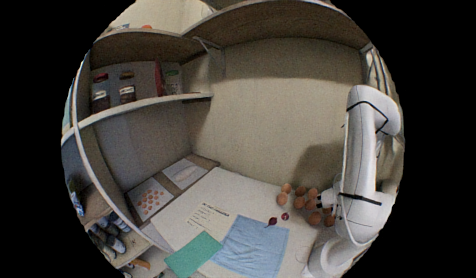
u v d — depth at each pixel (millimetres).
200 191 453
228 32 283
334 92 282
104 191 163
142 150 521
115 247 129
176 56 464
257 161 589
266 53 358
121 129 390
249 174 653
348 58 181
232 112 556
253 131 536
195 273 151
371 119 71
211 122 655
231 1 244
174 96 362
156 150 606
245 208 368
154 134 579
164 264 337
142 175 528
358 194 65
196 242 231
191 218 324
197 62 539
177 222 301
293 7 102
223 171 588
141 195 418
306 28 181
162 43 285
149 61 416
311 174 449
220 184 495
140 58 331
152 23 284
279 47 320
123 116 388
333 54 216
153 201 400
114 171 365
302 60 300
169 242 224
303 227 256
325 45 216
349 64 191
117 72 279
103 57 125
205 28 241
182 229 278
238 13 171
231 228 293
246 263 181
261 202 388
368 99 76
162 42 277
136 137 477
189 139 836
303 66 309
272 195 414
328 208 255
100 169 206
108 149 332
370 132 70
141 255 325
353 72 195
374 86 144
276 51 334
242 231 282
